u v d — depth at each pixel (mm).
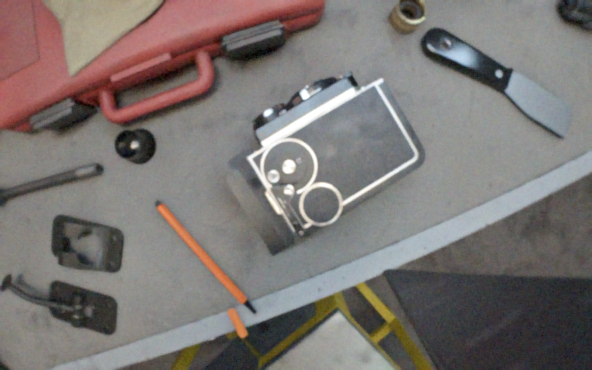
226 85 335
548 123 333
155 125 337
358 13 332
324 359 383
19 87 273
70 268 346
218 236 346
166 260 347
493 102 340
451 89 339
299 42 333
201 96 336
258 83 336
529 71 338
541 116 332
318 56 334
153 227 344
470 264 1265
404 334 1014
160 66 305
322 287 351
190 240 338
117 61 274
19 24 266
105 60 273
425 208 347
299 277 350
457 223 349
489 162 345
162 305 350
